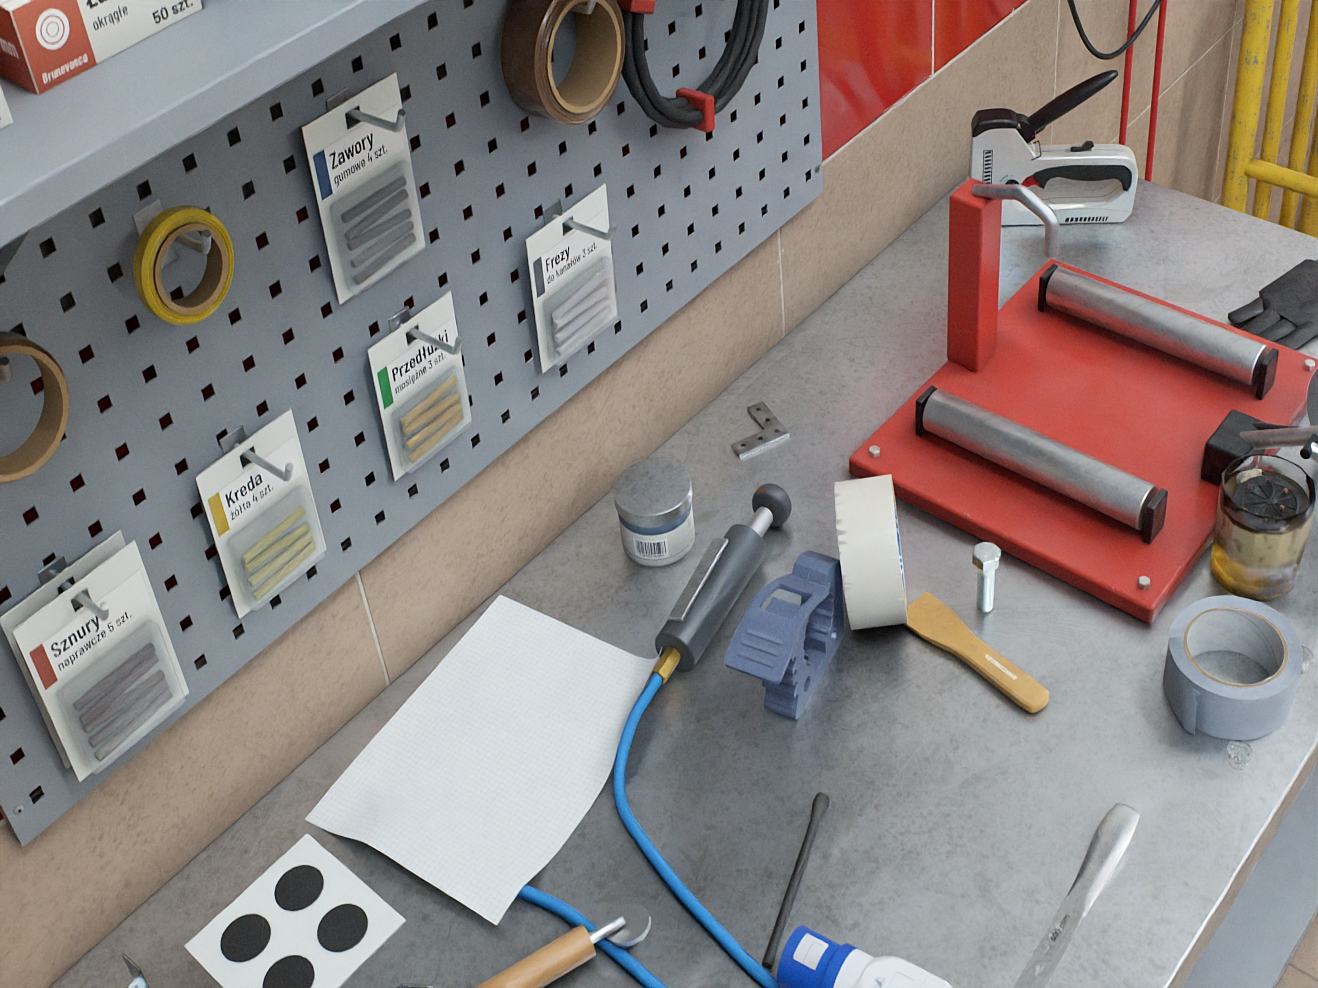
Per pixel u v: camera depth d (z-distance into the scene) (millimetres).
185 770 1242
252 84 817
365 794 1309
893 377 1648
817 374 1666
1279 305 1654
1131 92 2231
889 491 1328
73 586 1037
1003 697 1317
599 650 1404
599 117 1343
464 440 1348
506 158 1272
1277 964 1886
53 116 789
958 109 1855
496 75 1231
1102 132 2198
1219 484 1443
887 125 1742
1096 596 1384
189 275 1069
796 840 1233
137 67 821
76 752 1094
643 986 1152
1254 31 2273
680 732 1326
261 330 1135
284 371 1165
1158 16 2217
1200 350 1545
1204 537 1401
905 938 1158
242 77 811
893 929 1165
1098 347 1617
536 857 1243
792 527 1496
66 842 1170
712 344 1619
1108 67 2142
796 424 1608
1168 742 1264
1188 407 1533
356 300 1197
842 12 1600
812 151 1616
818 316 1742
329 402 1211
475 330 1312
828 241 1727
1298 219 3067
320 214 1126
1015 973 1127
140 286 1002
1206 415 1521
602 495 1558
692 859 1230
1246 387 1546
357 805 1300
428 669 1409
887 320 1723
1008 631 1371
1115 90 2185
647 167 1416
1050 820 1221
